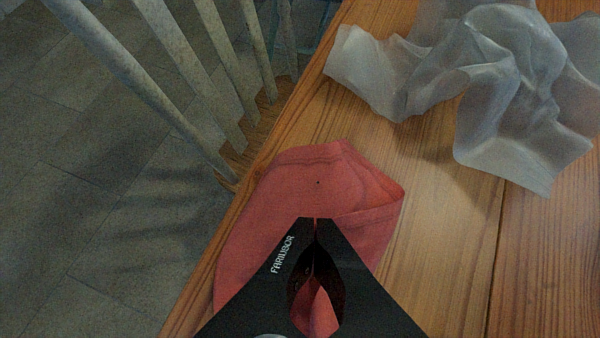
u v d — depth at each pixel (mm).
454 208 233
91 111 1205
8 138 1148
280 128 265
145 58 1333
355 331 99
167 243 974
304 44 1372
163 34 353
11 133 1158
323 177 170
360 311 107
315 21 1440
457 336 195
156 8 334
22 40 1381
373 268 199
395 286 208
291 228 149
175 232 990
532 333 195
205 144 445
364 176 229
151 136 1154
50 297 902
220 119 505
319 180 171
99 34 260
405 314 106
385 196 234
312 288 166
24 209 1024
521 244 221
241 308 106
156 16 337
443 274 211
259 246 186
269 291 113
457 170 247
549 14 332
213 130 1166
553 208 233
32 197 1043
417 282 209
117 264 945
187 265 944
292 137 261
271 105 659
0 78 1280
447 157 252
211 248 219
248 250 189
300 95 281
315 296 161
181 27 1421
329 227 152
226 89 1256
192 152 1123
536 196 237
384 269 213
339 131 264
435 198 236
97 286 916
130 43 1373
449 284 208
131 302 897
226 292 192
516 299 204
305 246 137
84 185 1063
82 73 1293
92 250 964
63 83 1269
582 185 241
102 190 1055
